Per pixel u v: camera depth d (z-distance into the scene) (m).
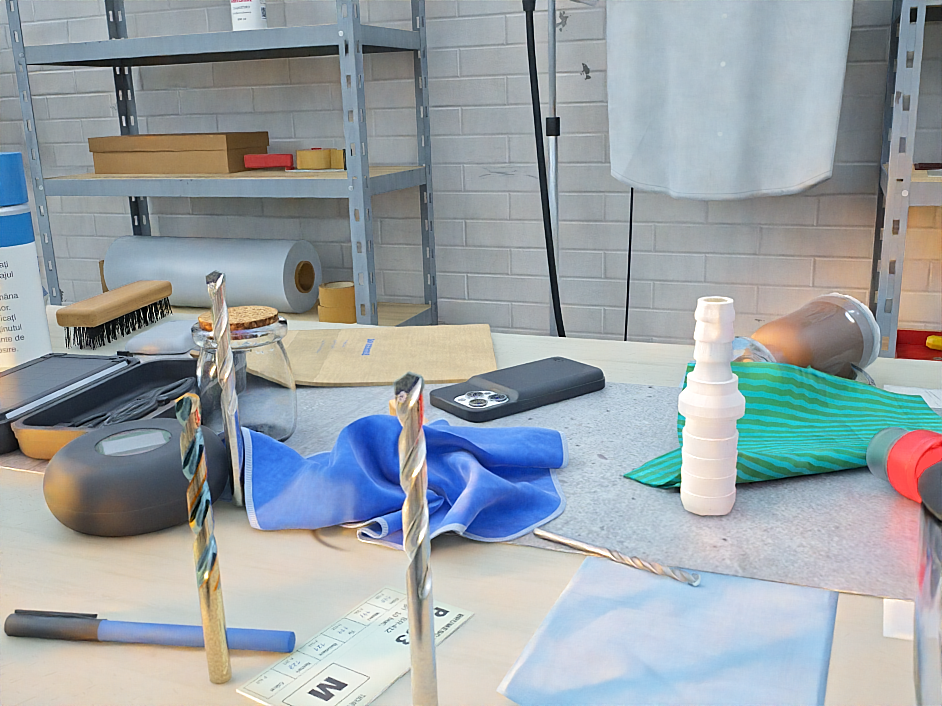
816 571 0.483
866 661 0.408
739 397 0.533
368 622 0.450
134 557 0.525
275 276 2.436
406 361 0.888
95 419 0.745
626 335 2.398
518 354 0.920
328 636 0.439
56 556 0.529
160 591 0.487
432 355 0.910
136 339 0.959
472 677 0.407
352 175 2.133
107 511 0.532
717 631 0.435
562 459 0.616
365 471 0.562
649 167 2.034
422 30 2.373
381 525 0.524
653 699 0.387
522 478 0.611
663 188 2.045
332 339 0.987
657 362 0.878
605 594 0.470
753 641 0.426
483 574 0.495
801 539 0.519
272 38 2.118
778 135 1.939
